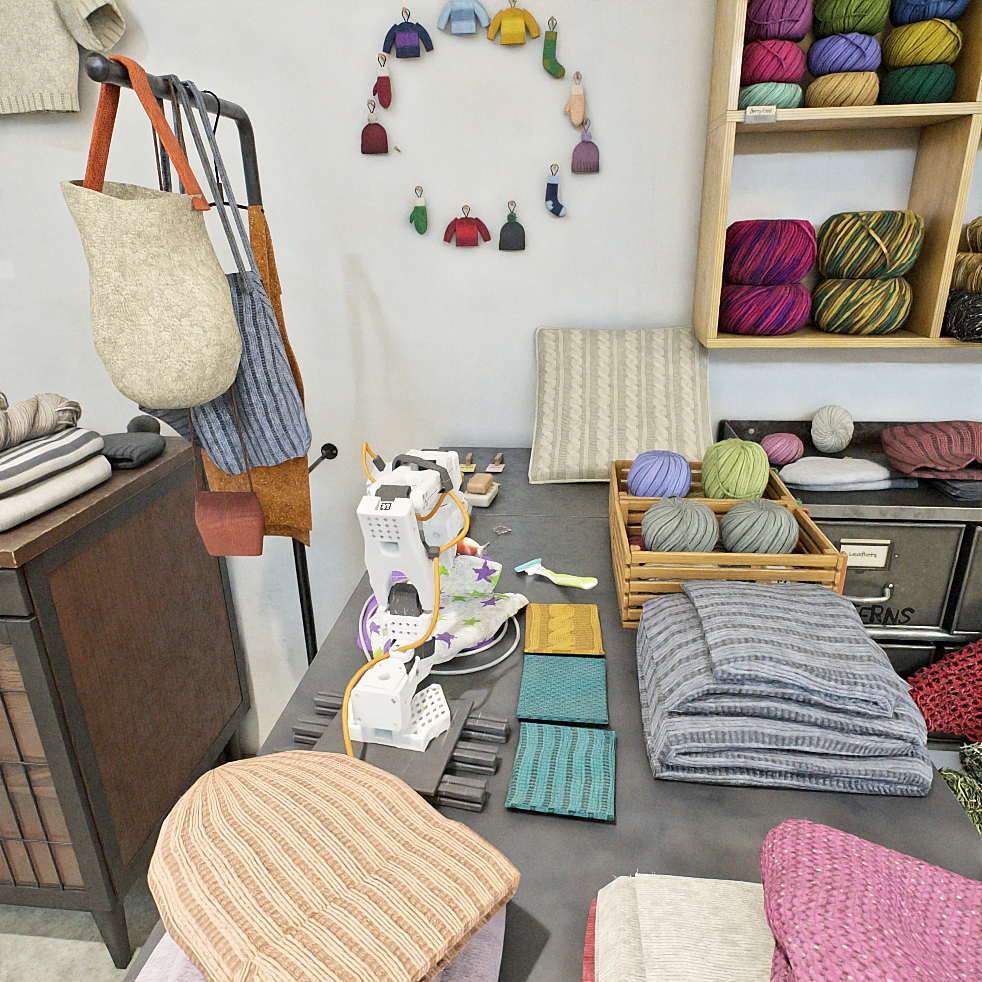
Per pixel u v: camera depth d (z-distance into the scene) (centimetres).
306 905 41.5
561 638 91.0
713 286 136.2
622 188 150.0
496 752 70.2
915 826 63.1
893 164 143.2
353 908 41.6
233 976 36.6
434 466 75.4
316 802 49.5
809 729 67.0
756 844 61.6
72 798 133.1
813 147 143.6
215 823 45.1
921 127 139.8
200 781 49.3
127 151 158.2
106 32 146.6
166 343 99.3
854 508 127.9
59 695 127.1
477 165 151.5
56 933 162.4
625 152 147.6
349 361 169.7
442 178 153.1
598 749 71.7
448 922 43.1
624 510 106.3
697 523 94.5
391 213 156.8
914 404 159.2
